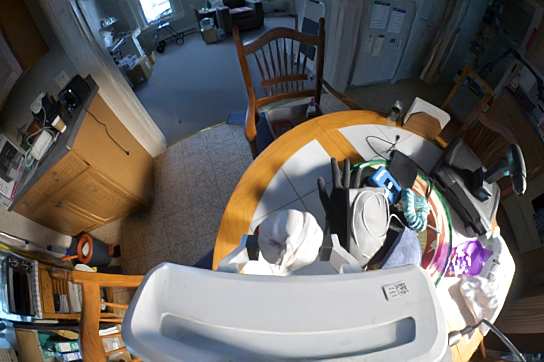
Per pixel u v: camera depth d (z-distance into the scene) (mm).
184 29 3292
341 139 576
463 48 1364
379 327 67
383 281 90
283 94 974
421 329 55
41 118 549
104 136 876
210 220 1260
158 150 1558
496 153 971
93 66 686
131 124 1201
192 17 3123
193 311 82
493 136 963
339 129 597
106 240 1200
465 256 298
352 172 436
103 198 926
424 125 525
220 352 63
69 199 758
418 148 542
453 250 311
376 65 1566
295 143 578
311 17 1520
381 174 406
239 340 70
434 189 393
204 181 1416
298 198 492
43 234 718
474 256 330
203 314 81
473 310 226
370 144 560
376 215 339
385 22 1104
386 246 357
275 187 511
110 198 961
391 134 577
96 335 199
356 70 1565
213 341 69
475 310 221
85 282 263
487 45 1351
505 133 372
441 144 545
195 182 1418
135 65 2165
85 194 813
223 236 454
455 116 1651
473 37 1155
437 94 1872
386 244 359
